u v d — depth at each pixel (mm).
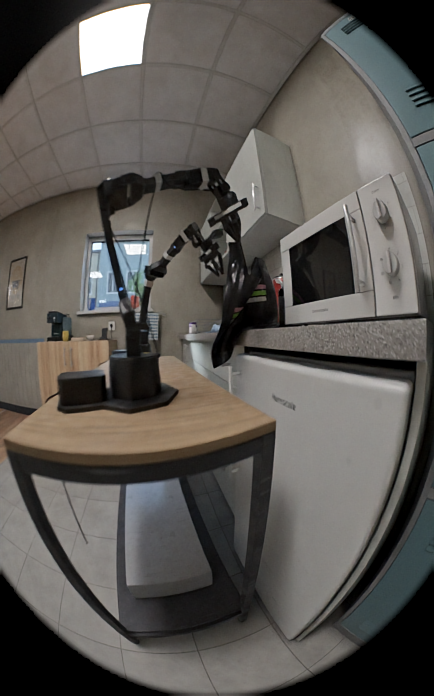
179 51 572
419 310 193
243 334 578
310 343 307
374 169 451
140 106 1020
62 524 513
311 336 304
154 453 204
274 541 357
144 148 1558
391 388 151
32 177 1055
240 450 254
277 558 328
